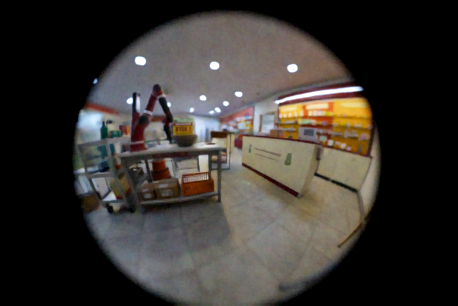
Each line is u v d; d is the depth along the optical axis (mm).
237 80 2470
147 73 1473
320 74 1155
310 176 1145
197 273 349
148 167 1095
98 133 1577
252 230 730
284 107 2860
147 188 815
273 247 533
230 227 772
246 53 1248
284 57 1121
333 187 1261
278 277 296
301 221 735
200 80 2443
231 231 727
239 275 351
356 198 756
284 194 1272
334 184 1366
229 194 1316
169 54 1089
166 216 806
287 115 2829
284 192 1325
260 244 580
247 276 340
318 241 455
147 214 760
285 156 1339
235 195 1295
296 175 1171
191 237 631
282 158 1399
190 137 816
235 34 778
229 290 256
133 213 704
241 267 407
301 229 640
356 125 881
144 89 2219
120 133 656
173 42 808
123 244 354
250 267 402
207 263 430
